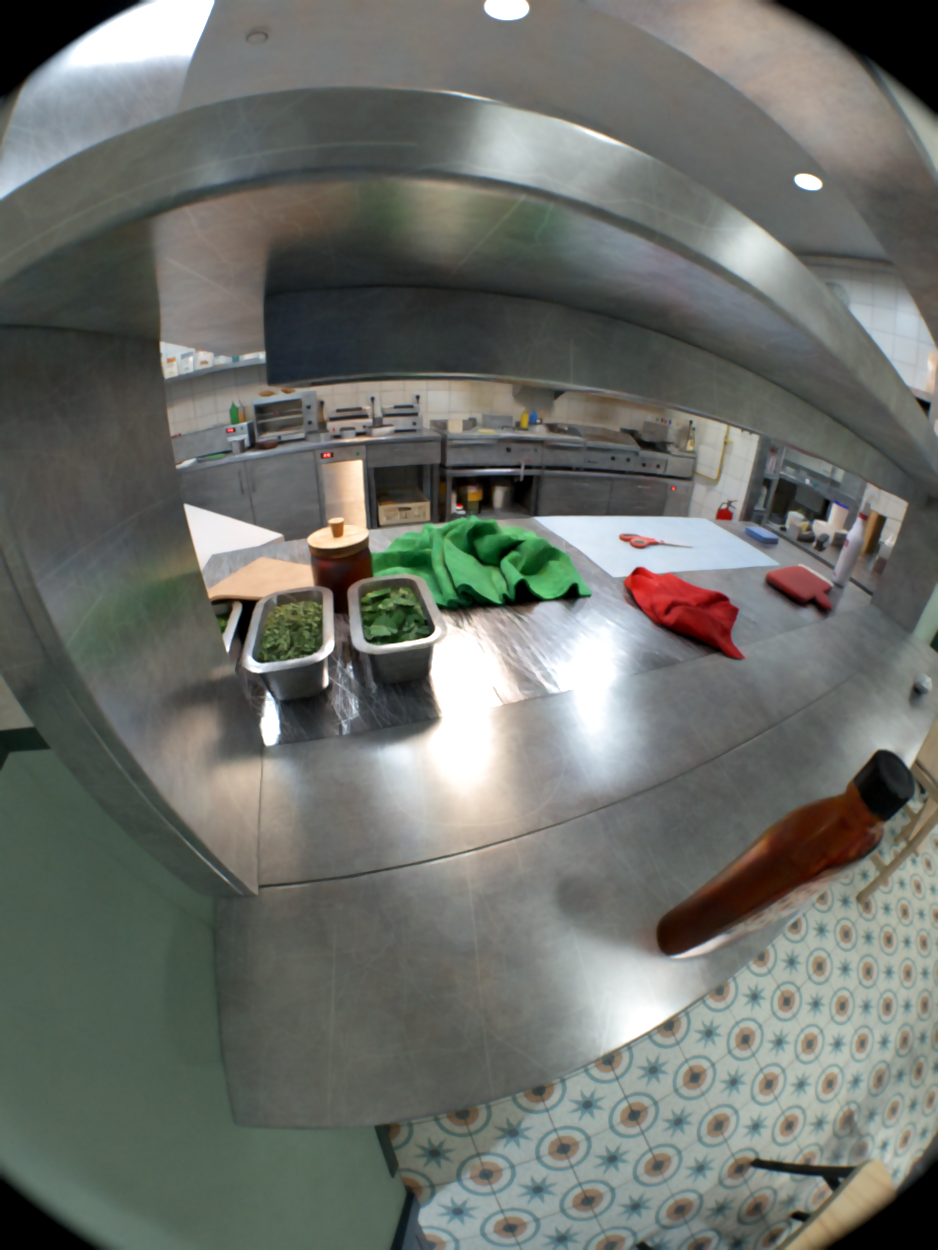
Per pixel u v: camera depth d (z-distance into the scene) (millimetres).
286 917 237
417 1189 295
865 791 108
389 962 218
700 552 866
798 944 725
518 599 631
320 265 106
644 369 203
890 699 423
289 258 92
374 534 852
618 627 574
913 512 551
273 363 153
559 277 123
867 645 560
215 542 1189
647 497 3347
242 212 51
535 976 211
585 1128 431
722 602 616
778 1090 348
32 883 106
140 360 144
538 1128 448
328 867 277
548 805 334
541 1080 146
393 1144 408
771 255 70
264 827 299
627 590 674
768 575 747
